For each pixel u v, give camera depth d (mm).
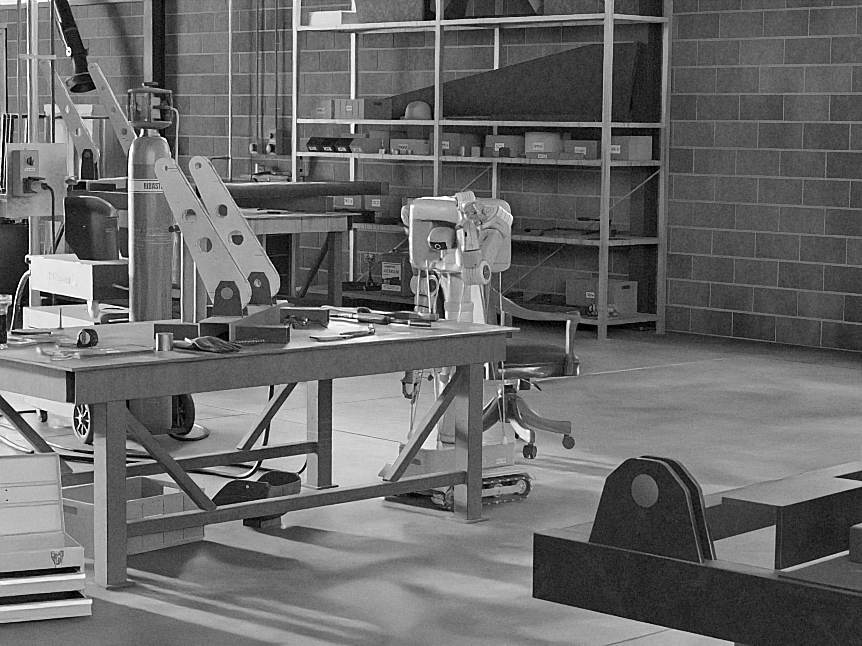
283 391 8245
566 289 15105
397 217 16281
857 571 2687
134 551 7095
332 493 7252
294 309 7839
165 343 6864
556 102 15303
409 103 16537
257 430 8168
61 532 6551
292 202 14994
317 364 7130
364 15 16180
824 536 2785
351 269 17339
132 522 6656
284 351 6969
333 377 7188
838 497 2805
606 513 2846
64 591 6369
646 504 2796
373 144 16306
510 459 8257
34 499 6557
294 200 14975
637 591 2812
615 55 14946
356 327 7726
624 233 14654
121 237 19989
